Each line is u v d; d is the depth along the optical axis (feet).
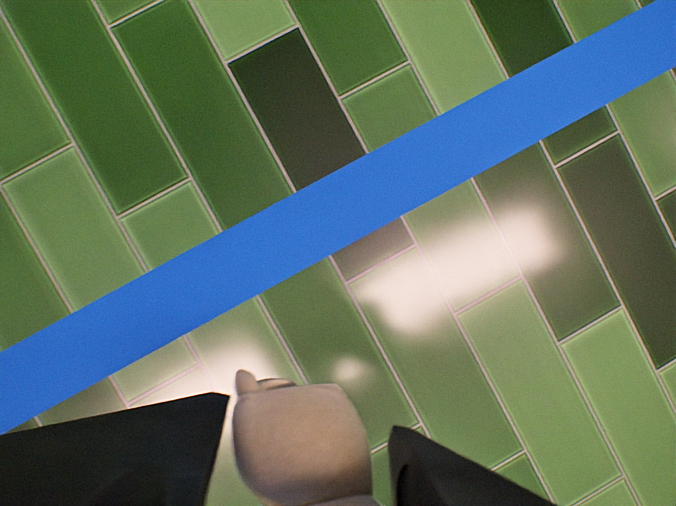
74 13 0.620
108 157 0.628
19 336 0.627
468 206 0.665
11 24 0.614
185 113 0.634
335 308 0.656
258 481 0.288
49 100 0.621
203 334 0.644
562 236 0.676
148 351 0.639
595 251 0.680
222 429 0.305
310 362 0.656
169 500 0.190
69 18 0.619
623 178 0.680
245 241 0.644
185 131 0.635
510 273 0.672
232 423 0.304
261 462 0.285
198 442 0.251
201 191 0.638
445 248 0.664
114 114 0.627
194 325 0.642
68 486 0.184
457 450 0.674
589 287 0.681
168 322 0.640
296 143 0.645
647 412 0.693
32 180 0.622
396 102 0.653
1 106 0.617
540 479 0.685
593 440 0.689
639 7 0.674
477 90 0.661
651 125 0.680
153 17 0.627
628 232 0.683
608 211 0.680
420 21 0.652
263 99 0.640
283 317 0.651
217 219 0.641
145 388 0.641
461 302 0.668
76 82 0.623
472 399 0.674
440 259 0.664
